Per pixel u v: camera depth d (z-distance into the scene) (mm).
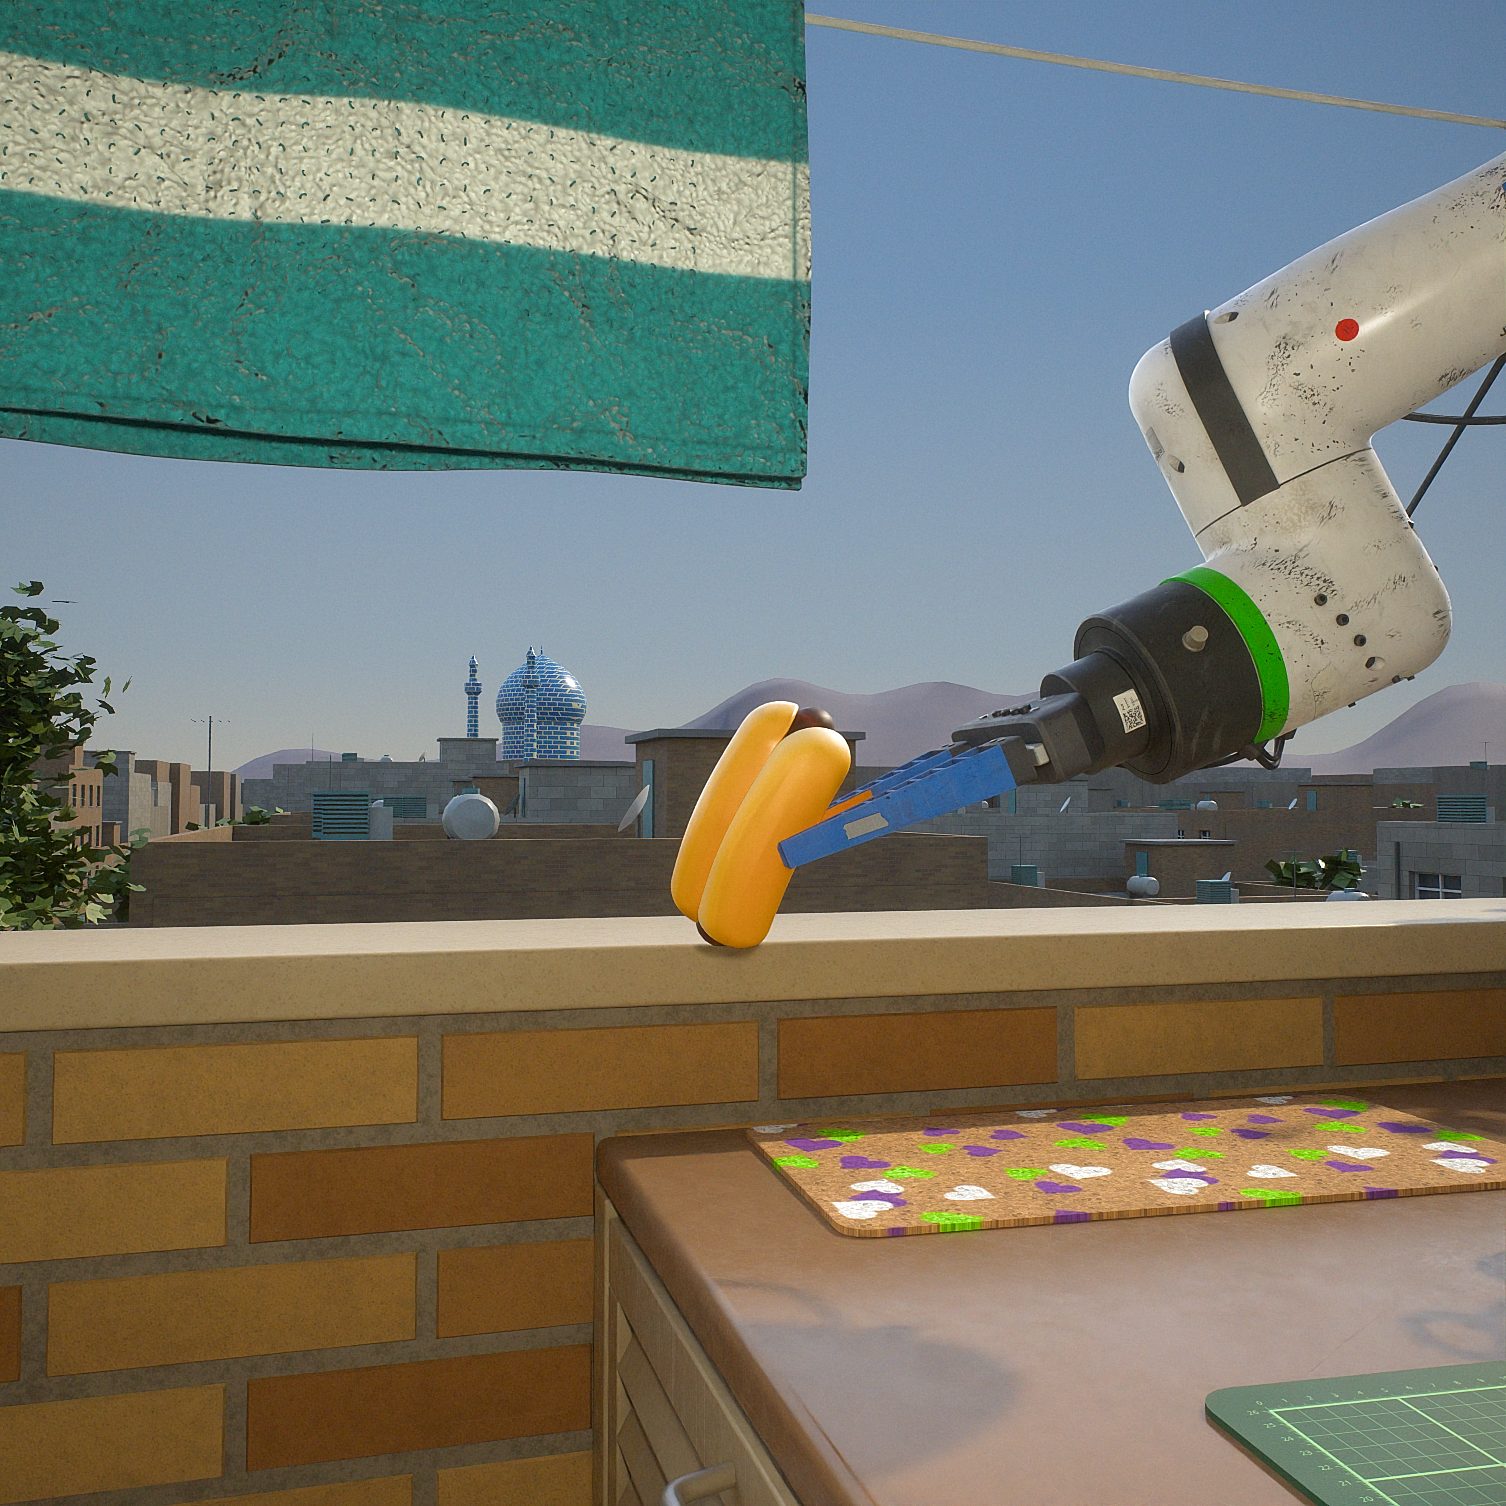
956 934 966
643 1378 760
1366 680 731
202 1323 825
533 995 870
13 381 403
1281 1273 620
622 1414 803
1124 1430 465
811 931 987
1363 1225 691
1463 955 1067
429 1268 865
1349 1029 1055
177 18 425
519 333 444
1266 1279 613
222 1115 832
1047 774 678
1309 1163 794
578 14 456
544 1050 887
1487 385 823
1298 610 709
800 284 476
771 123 475
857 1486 429
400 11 436
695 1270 628
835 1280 611
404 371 430
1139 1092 1007
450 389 435
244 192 427
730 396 468
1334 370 712
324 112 431
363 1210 852
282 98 429
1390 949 1049
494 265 443
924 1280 611
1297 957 1026
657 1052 907
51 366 407
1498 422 815
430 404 432
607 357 453
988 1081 971
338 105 432
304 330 426
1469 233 677
